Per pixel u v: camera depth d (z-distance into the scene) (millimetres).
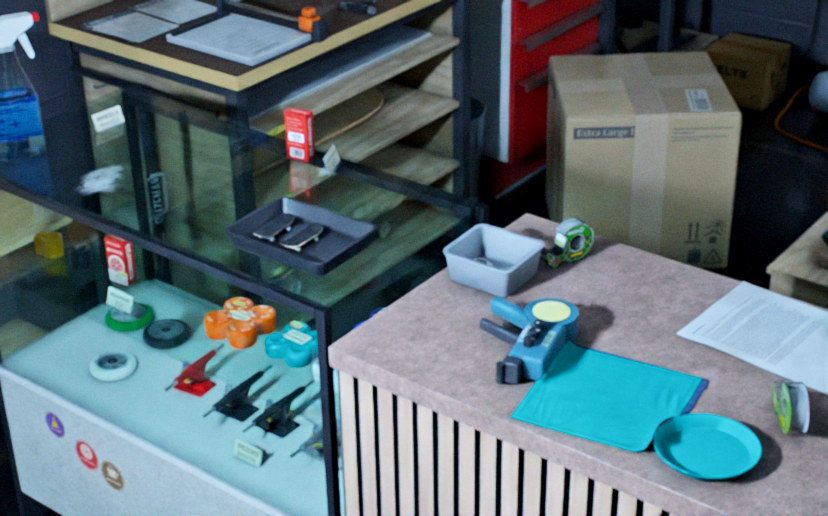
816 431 2012
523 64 4492
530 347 2139
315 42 3519
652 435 1975
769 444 1987
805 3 5458
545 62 4600
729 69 5340
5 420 3133
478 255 2472
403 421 2206
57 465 3074
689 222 4189
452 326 2282
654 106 4076
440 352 2214
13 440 3157
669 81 4242
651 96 4143
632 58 4420
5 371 3045
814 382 2120
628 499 1968
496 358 2196
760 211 4609
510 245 2441
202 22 3590
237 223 2477
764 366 2159
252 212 2513
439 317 2307
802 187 4759
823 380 2124
